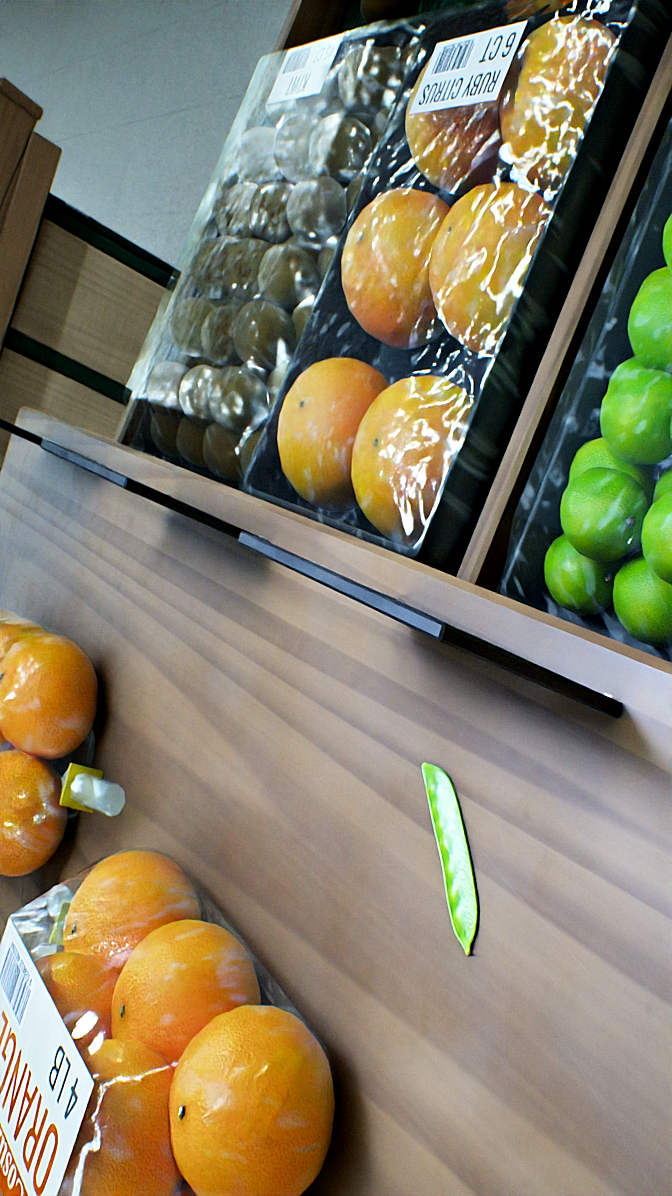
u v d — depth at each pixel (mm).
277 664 627
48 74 4937
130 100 3973
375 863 521
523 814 456
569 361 673
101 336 2421
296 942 554
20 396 2348
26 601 961
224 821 631
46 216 2314
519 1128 420
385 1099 479
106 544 855
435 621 372
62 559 918
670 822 400
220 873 622
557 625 467
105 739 776
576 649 454
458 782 490
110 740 770
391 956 497
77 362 2411
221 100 3316
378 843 522
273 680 626
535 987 430
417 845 501
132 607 792
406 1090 471
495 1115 431
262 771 613
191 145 3419
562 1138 404
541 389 671
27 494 1024
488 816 471
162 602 757
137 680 759
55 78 4830
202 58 3518
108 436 2475
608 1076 395
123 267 2419
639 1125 381
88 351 2411
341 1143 494
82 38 4645
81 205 4130
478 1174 430
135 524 821
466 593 515
